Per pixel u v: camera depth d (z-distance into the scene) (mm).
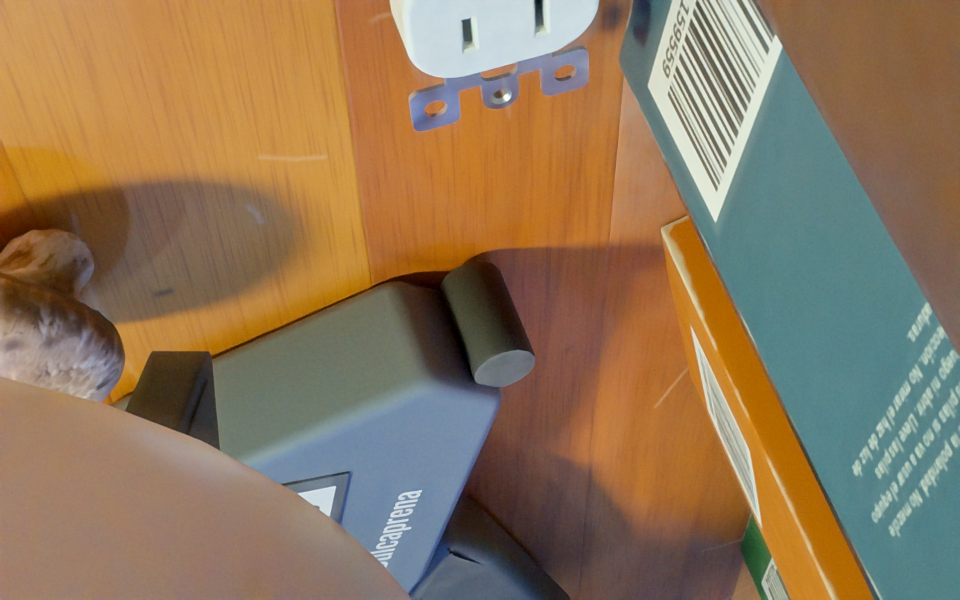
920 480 231
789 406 268
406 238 343
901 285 226
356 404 336
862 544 251
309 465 343
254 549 74
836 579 317
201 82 284
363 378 339
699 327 365
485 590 445
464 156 326
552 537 497
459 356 347
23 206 296
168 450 79
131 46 272
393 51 293
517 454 443
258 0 272
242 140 300
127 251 317
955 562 225
